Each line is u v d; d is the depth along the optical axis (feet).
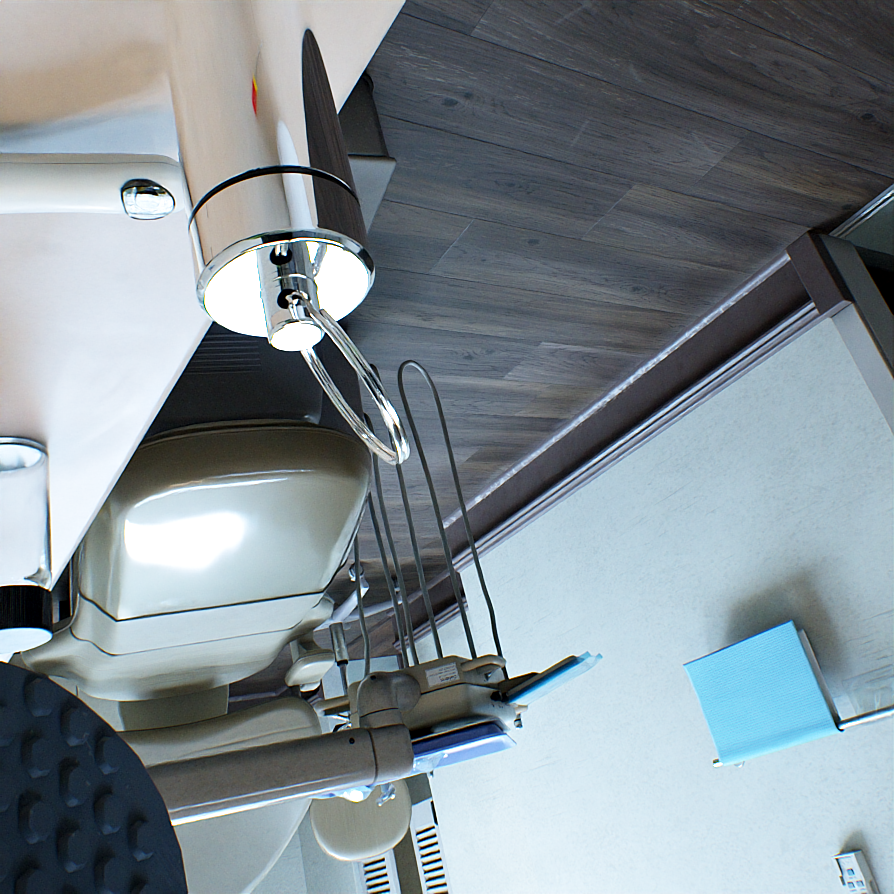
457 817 11.606
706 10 4.553
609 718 8.084
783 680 6.391
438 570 12.026
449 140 4.930
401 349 6.760
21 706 0.237
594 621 8.342
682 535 7.568
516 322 6.817
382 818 10.883
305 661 6.737
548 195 5.560
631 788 7.800
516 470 9.335
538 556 9.074
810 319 6.666
